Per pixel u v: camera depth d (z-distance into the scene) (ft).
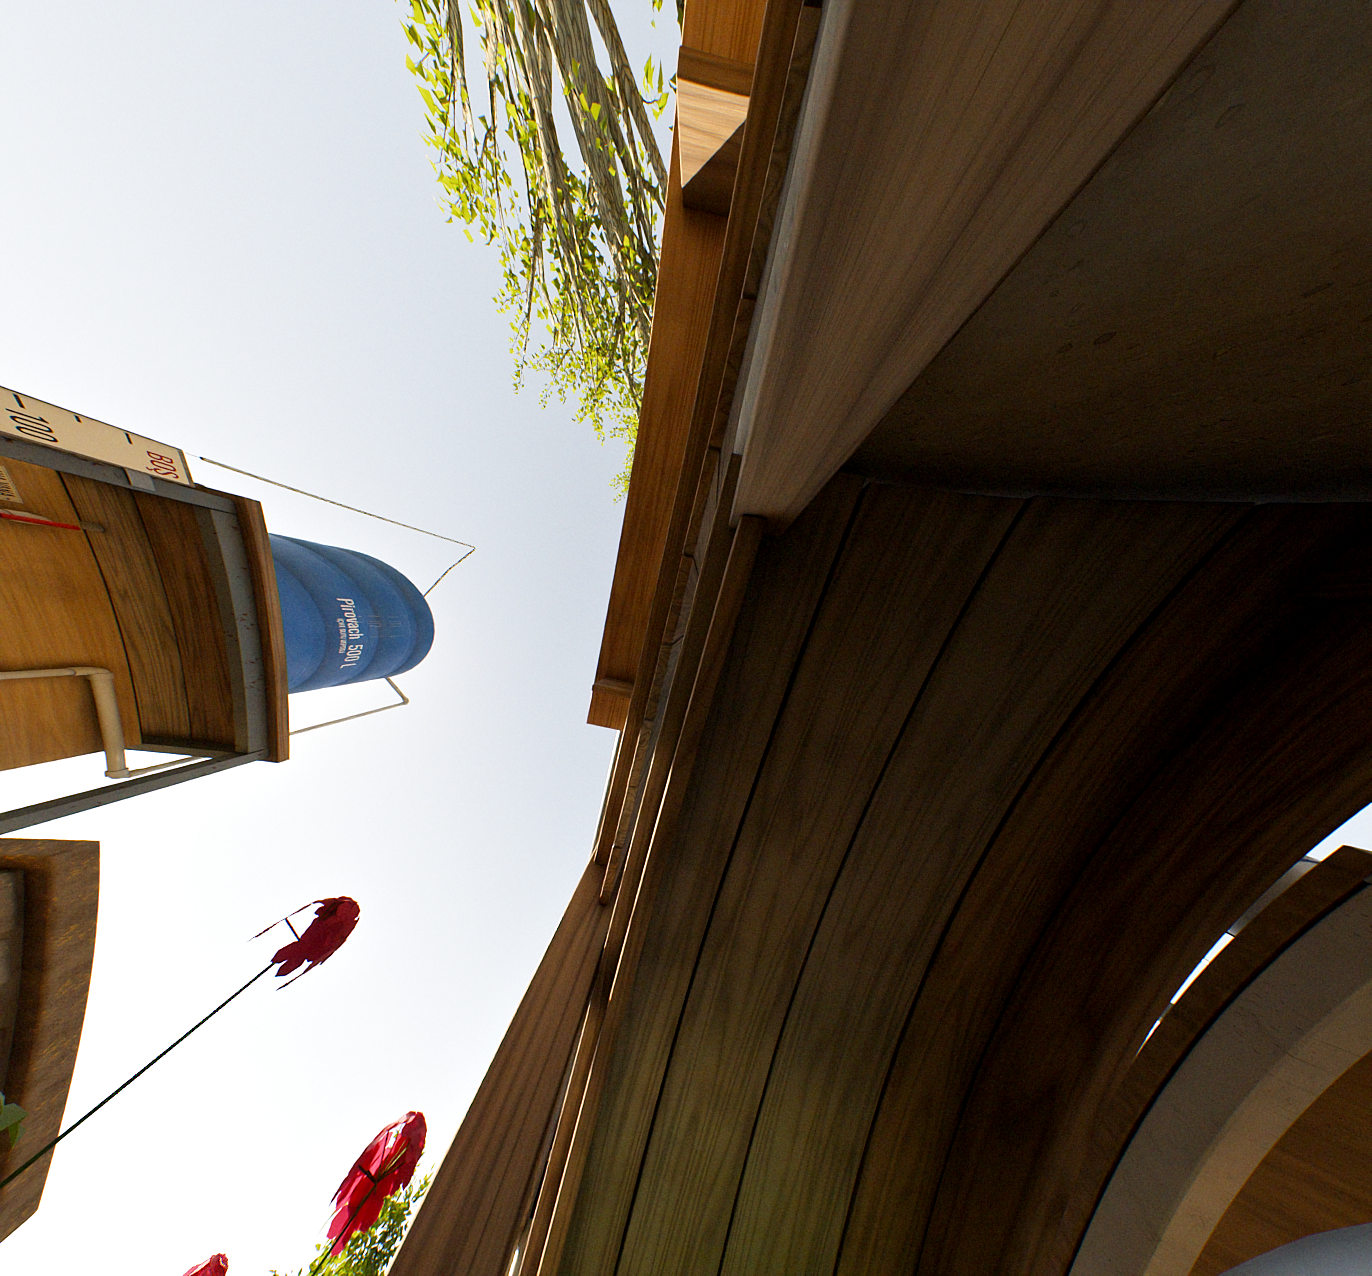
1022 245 0.309
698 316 2.143
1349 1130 1.585
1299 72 0.484
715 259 2.088
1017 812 1.328
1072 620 1.147
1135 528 1.079
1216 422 0.862
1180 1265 1.671
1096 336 0.690
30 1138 6.739
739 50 1.960
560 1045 1.451
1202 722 1.199
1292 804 1.056
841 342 0.389
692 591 1.919
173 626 4.515
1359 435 0.907
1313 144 0.524
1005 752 1.274
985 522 1.091
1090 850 1.340
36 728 4.188
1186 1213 1.620
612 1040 1.527
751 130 1.376
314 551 5.744
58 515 3.970
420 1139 1.121
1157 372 0.751
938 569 1.132
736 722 1.338
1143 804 1.250
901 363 0.403
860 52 0.248
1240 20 0.459
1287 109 0.502
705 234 2.072
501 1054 1.411
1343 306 0.669
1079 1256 1.844
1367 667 1.036
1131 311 0.656
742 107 1.759
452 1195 1.191
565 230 9.652
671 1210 1.984
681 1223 1.992
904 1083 1.687
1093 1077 1.320
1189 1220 1.625
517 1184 1.213
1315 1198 1.662
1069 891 1.376
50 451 3.322
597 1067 1.564
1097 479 1.058
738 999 1.683
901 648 1.205
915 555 1.127
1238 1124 1.512
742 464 0.689
